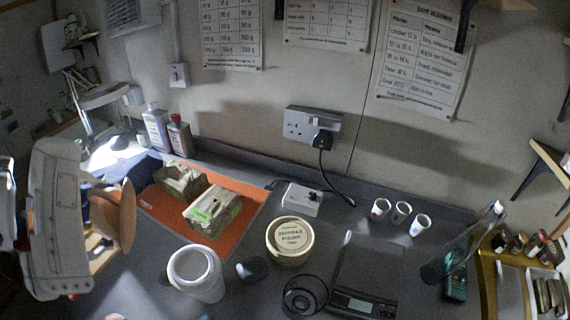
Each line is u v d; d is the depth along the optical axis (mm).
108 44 707
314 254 432
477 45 245
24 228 798
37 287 88
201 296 270
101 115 1119
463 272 306
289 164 631
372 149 502
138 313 281
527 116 233
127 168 534
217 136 720
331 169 594
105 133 918
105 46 725
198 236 455
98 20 645
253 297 347
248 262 393
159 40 582
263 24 436
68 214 157
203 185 577
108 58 763
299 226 429
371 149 503
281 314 318
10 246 76
